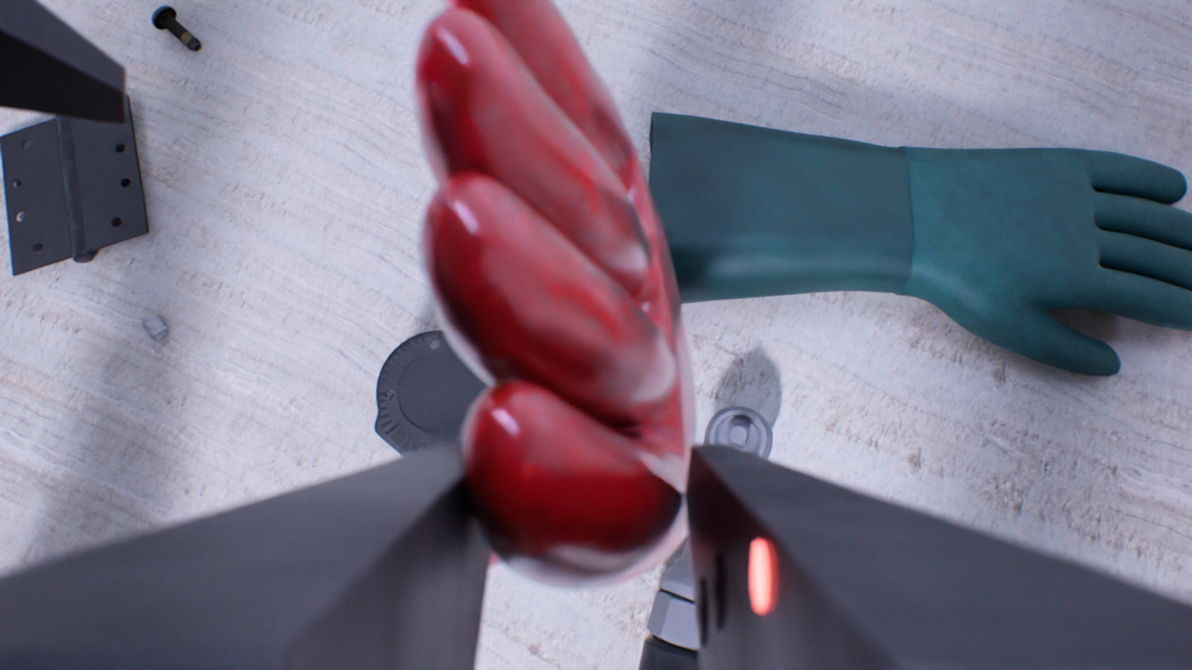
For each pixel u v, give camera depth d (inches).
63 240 24.99
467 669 4.13
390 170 24.79
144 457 23.40
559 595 21.18
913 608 2.00
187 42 26.33
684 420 6.40
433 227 3.51
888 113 23.44
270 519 2.82
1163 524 20.00
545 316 3.81
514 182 4.02
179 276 24.70
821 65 24.04
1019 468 20.69
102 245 24.79
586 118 5.27
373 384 23.17
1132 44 23.13
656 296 6.45
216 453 23.18
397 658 2.61
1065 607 2.03
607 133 5.67
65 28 5.87
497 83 3.74
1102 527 20.13
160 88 26.46
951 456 20.94
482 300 3.55
